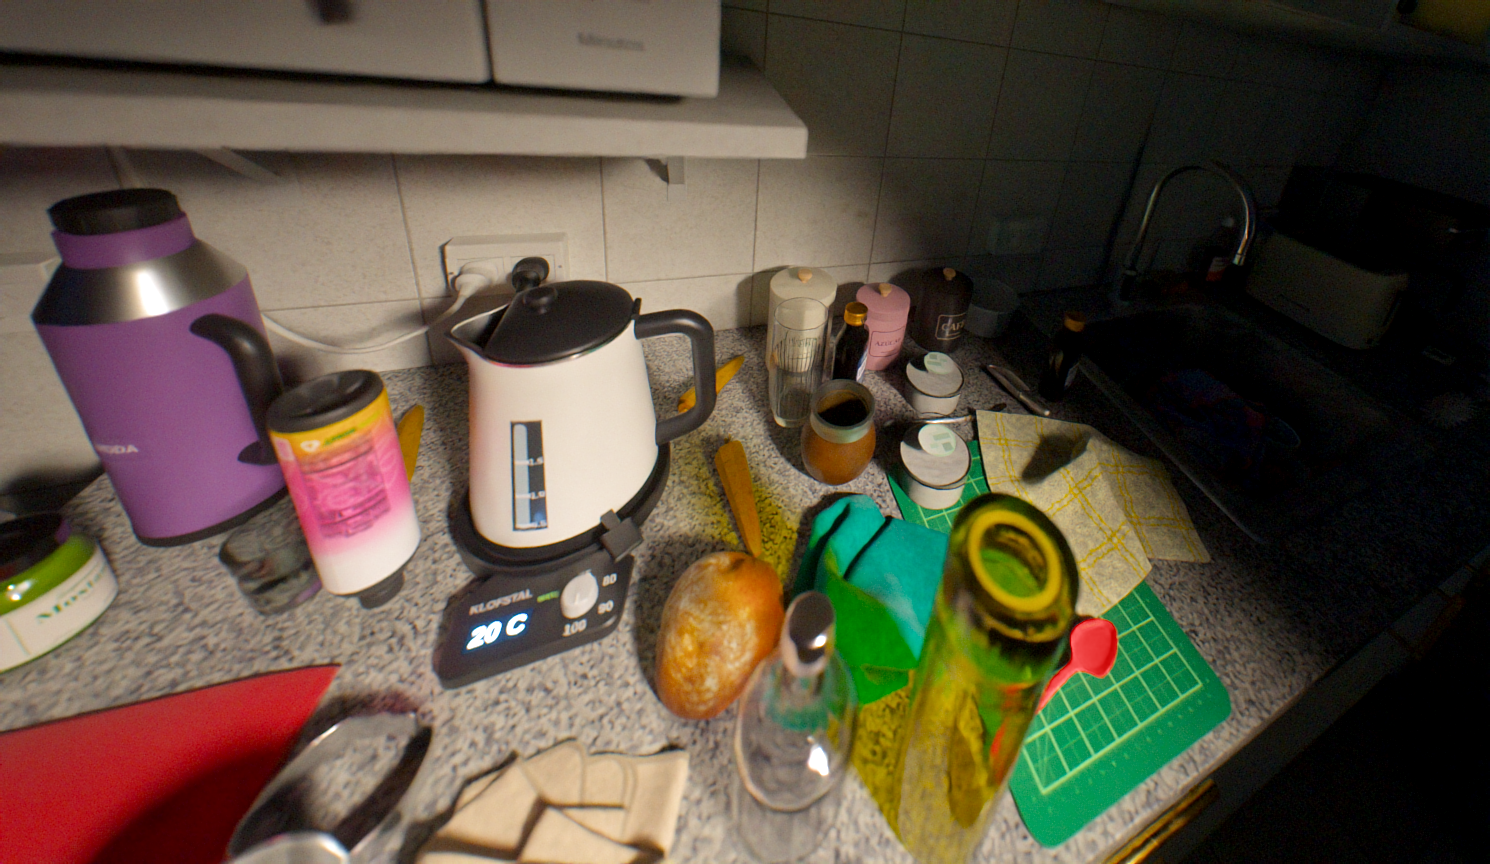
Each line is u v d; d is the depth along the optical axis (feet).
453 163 1.813
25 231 1.454
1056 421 2.182
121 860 0.868
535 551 1.359
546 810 0.956
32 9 0.601
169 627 1.168
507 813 0.968
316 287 1.778
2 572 1.020
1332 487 2.097
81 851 0.870
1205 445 2.652
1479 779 3.443
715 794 1.049
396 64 0.752
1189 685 1.350
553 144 0.848
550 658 1.216
